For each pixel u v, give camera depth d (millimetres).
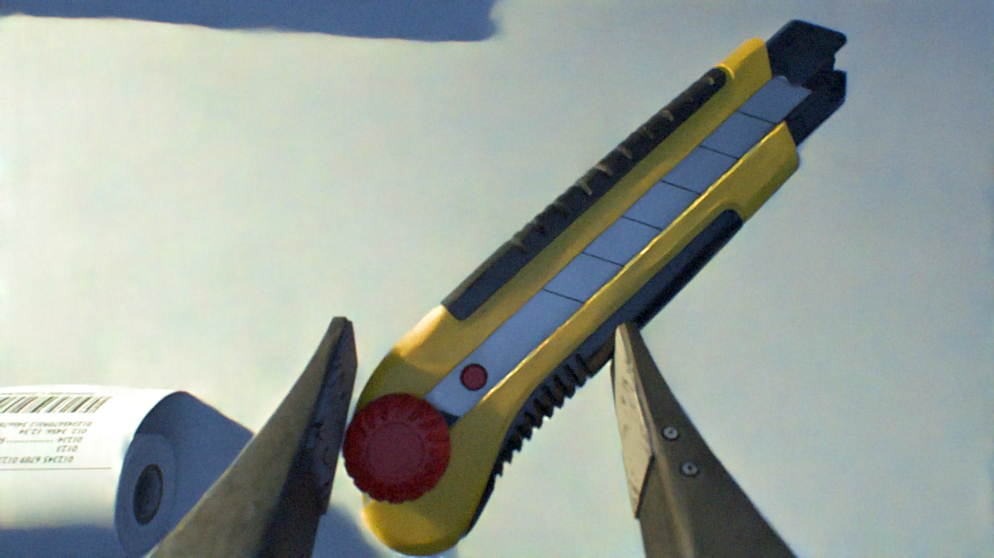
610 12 308
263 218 276
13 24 300
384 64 298
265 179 281
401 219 277
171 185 280
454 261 272
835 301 270
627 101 295
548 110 293
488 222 278
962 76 301
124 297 266
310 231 275
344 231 275
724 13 309
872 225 280
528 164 286
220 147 285
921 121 295
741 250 276
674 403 137
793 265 275
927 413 258
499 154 287
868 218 281
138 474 219
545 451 252
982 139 292
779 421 256
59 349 259
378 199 280
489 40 303
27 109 289
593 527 244
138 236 273
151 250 272
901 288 272
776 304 270
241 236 274
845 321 268
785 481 250
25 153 283
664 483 121
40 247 271
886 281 273
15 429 218
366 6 307
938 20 310
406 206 279
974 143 292
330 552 240
